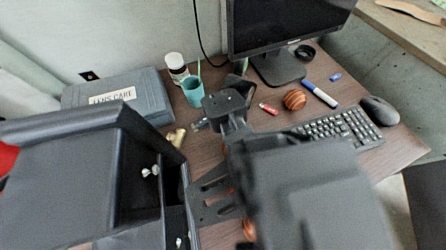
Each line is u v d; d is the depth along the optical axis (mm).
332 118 399
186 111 415
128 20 361
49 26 315
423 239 652
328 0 355
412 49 441
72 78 414
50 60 362
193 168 342
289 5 320
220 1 402
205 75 484
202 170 341
